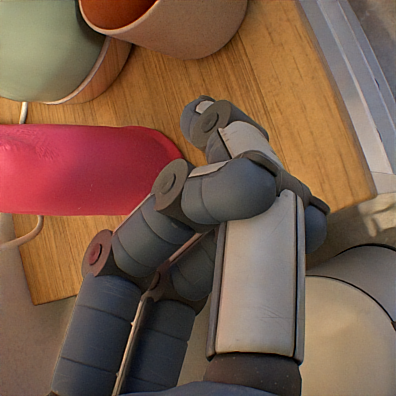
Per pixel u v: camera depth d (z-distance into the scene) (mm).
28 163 193
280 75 261
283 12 257
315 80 248
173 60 307
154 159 279
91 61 302
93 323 121
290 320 91
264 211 104
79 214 256
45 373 399
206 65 291
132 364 132
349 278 547
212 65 289
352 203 238
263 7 265
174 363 134
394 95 792
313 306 511
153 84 318
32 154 199
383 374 460
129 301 128
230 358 88
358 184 235
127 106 333
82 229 366
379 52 804
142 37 238
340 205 242
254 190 101
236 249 101
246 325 89
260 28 267
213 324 95
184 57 280
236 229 104
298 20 252
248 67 273
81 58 293
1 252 411
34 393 381
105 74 321
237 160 105
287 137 259
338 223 867
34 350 400
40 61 274
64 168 221
